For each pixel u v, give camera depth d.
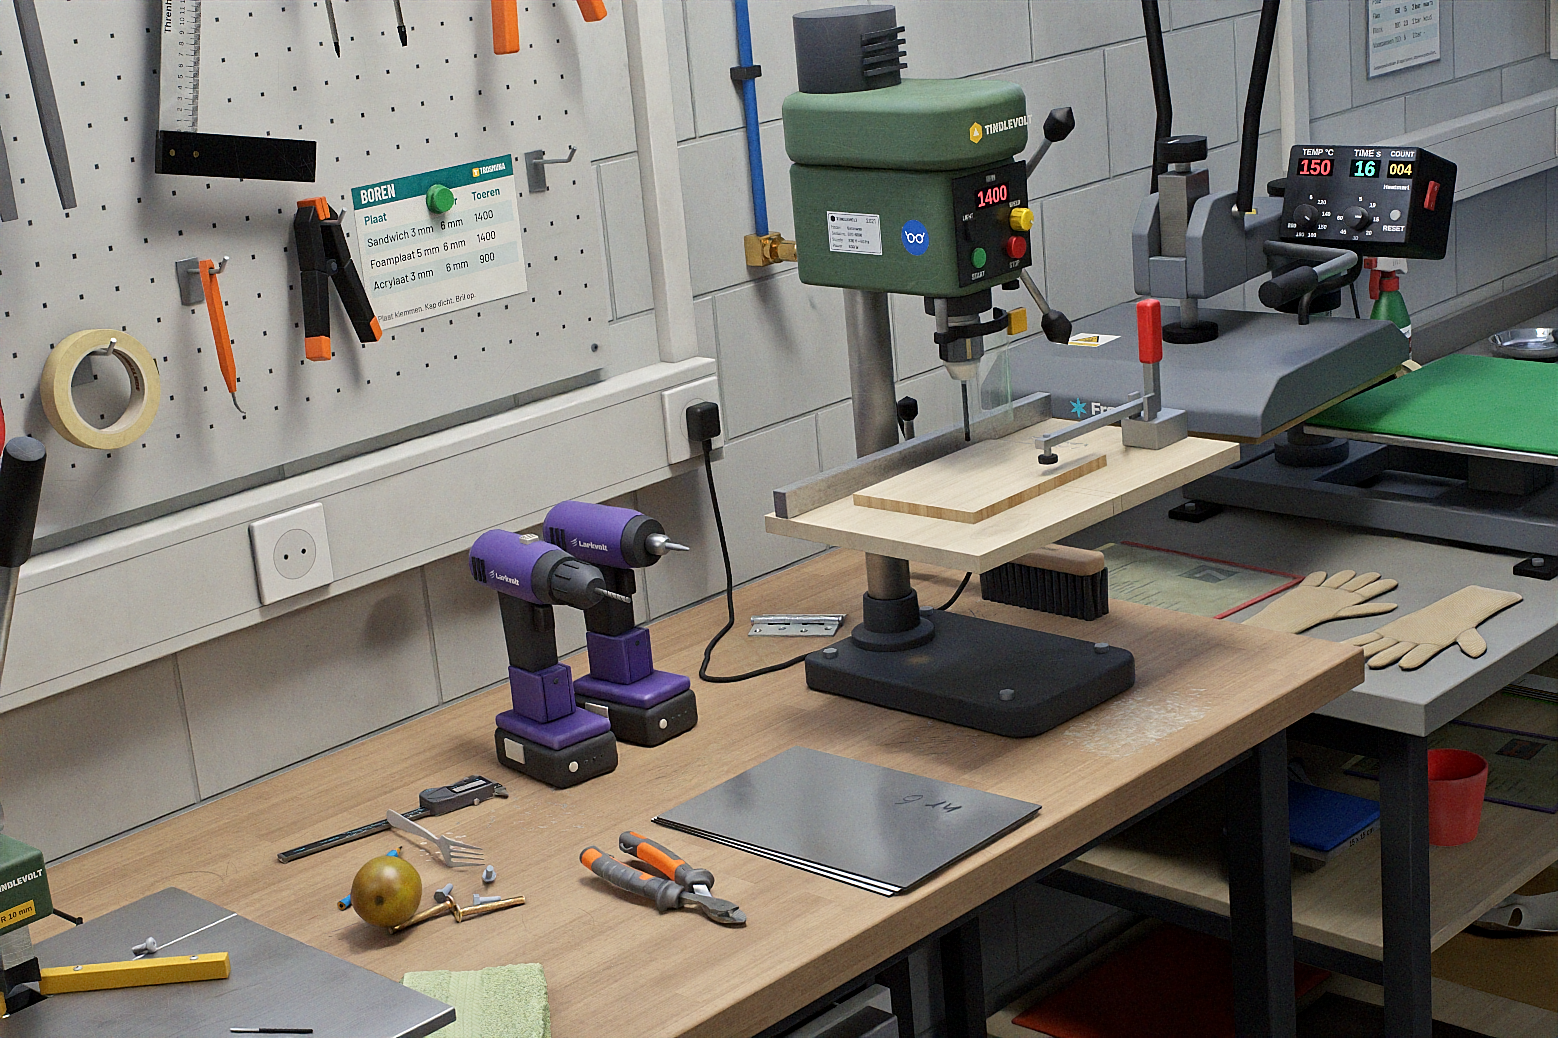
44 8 2.229
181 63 2.297
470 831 2.366
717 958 2.063
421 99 2.542
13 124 2.223
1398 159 3.083
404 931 2.167
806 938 2.084
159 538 2.356
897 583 2.643
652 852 2.223
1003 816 2.266
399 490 2.553
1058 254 3.372
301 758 2.576
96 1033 1.847
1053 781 2.355
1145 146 3.479
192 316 2.383
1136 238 3.091
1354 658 2.612
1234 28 3.594
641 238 2.818
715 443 2.861
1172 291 3.080
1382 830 2.779
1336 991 3.403
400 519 2.559
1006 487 2.434
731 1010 1.987
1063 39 3.315
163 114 2.291
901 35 3.085
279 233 2.441
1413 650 2.800
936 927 2.163
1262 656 2.625
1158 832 3.232
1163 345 3.114
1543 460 2.976
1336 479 3.376
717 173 2.890
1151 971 3.495
